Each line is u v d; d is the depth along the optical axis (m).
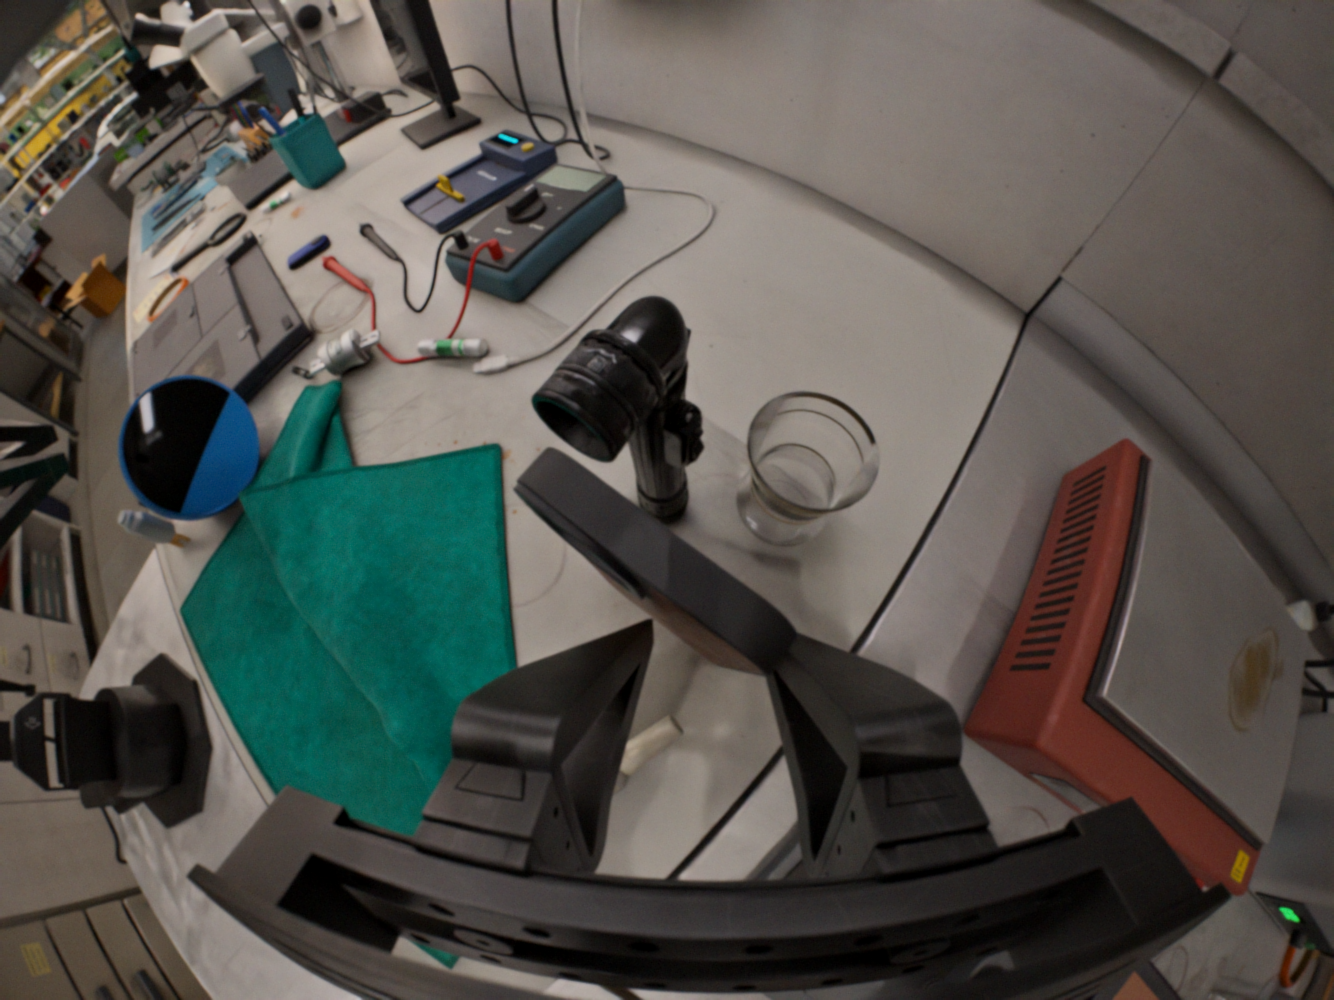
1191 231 0.160
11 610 0.554
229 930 0.215
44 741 0.139
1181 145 0.129
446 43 0.430
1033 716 0.151
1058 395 0.282
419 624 0.221
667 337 0.113
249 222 0.413
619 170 0.380
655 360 0.112
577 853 0.071
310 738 0.194
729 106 0.338
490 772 0.062
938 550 0.238
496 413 0.273
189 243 0.424
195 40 0.209
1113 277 0.230
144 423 0.175
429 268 0.331
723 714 0.209
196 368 0.277
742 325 0.297
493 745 0.064
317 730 0.196
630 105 0.398
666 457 0.168
